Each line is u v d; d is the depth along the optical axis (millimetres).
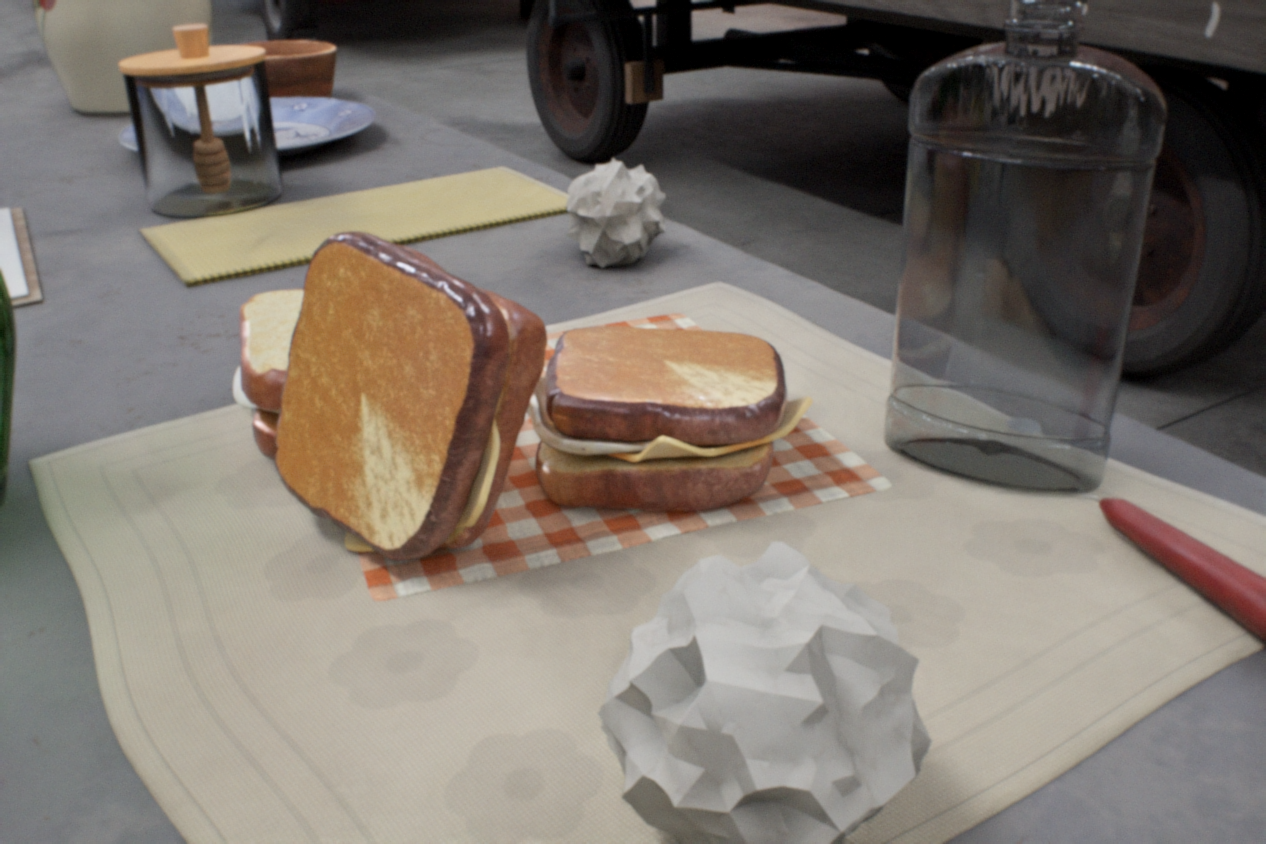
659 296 672
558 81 4002
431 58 5958
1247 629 382
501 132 4391
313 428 427
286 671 372
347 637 388
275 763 334
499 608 401
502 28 6881
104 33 1112
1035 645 378
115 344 622
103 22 1107
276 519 456
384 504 406
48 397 563
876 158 3956
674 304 659
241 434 523
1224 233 2020
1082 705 351
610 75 3612
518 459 495
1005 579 412
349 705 357
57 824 313
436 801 320
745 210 3421
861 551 430
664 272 709
